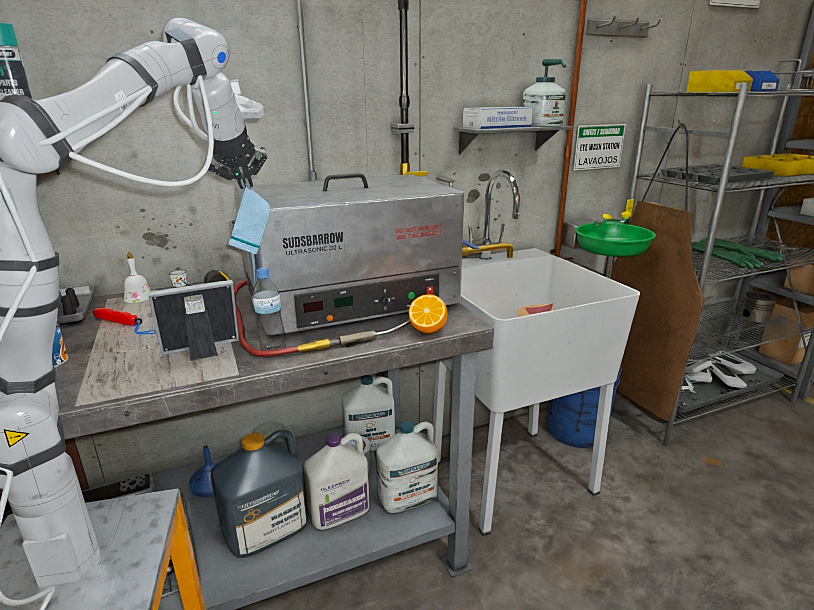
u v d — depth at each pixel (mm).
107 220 1563
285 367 1191
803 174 2217
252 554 1531
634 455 2277
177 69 804
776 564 1752
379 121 1780
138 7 1415
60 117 666
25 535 814
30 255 690
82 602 821
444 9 1735
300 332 1364
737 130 1825
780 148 2585
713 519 1936
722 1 2161
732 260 2234
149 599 825
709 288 2784
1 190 651
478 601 1633
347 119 1736
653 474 2164
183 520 1068
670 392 2199
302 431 2093
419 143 1872
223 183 1654
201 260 1710
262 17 1538
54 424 778
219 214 1682
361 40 1667
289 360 1222
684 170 2197
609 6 1970
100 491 1709
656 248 2123
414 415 2292
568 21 1926
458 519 1649
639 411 2588
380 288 1379
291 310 1306
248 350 1248
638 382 2346
